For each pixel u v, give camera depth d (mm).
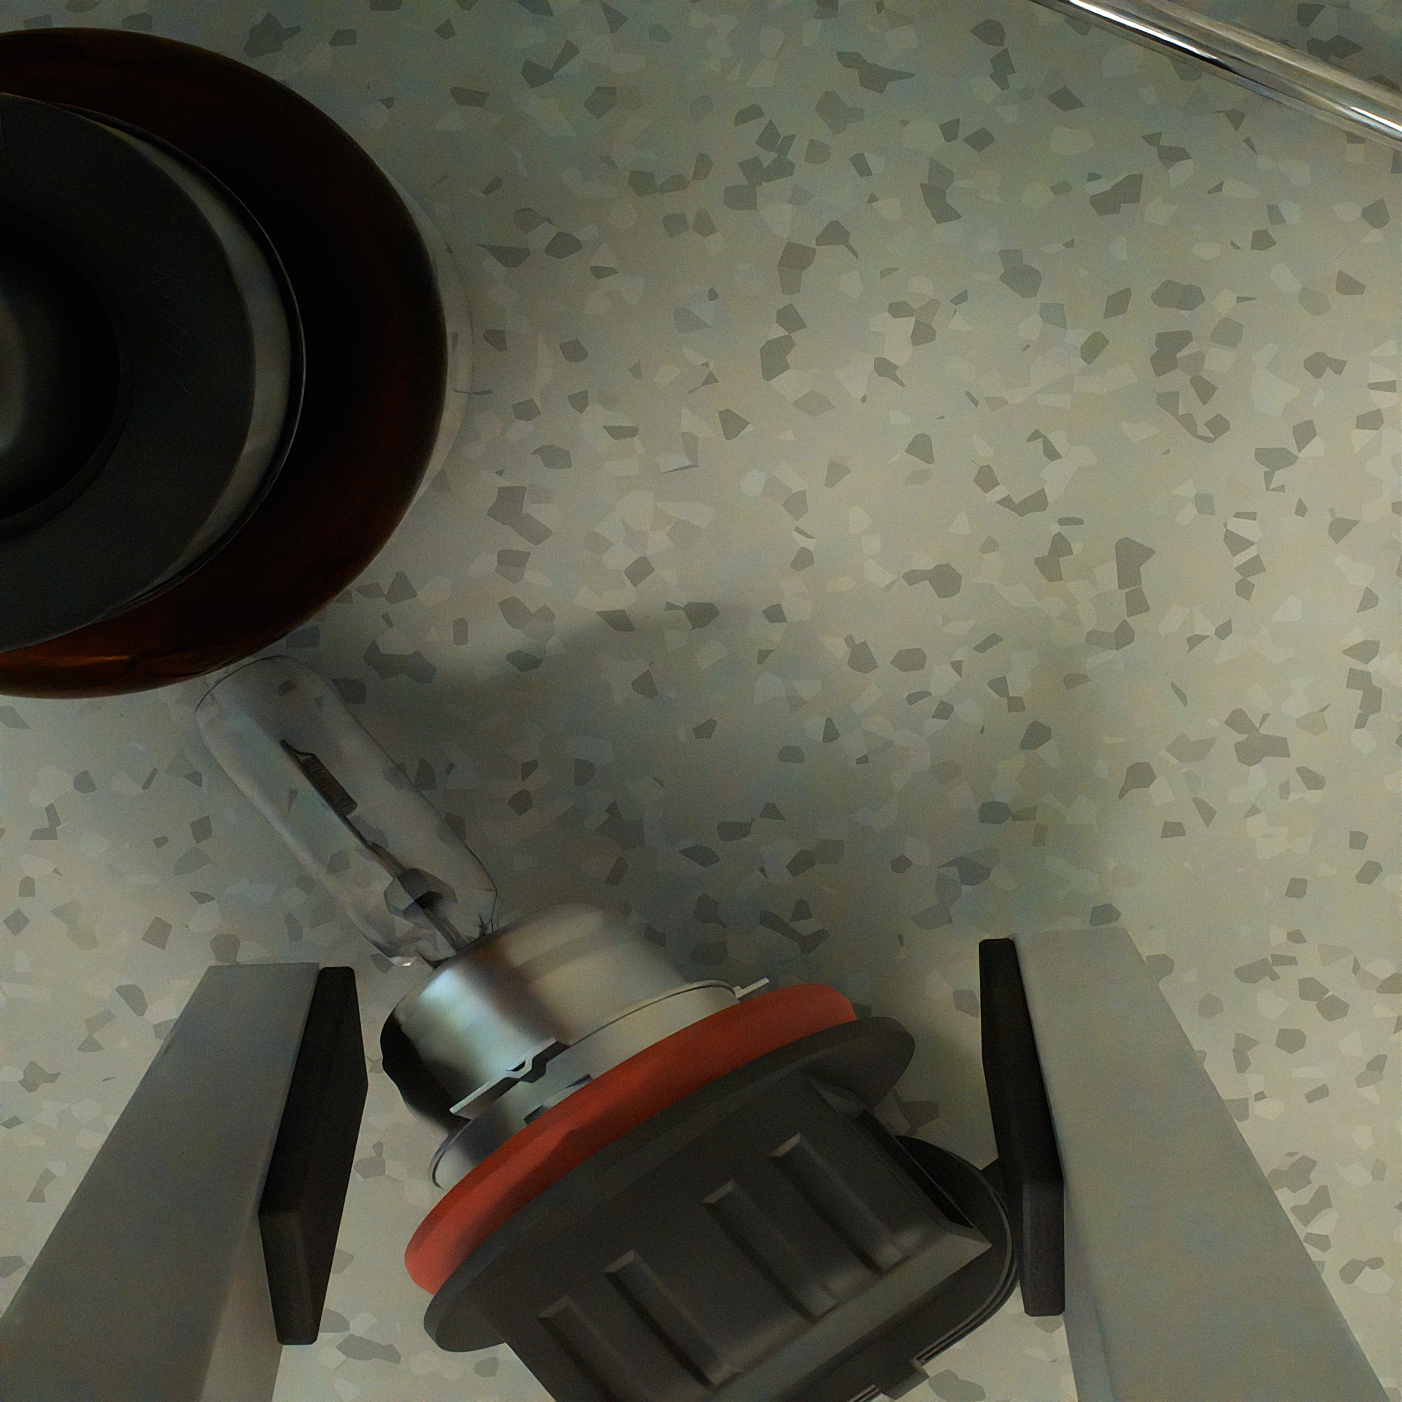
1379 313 209
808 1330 179
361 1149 214
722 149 206
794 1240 179
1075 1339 168
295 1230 172
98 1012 212
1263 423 210
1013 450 210
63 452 116
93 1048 212
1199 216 208
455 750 210
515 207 206
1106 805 213
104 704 209
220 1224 169
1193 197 208
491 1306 182
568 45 205
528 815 211
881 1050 190
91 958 211
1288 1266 159
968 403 209
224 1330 160
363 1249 214
